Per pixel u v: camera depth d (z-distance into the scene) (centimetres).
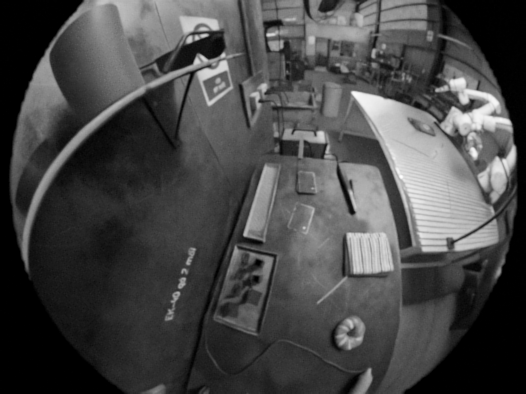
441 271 58.9
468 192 33.6
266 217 51.4
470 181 36.7
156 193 22.5
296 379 15.9
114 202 14.2
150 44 13.0
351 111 267.0
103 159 12.1
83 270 7.4
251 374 18.3
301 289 35.9
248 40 43.4
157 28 12.3
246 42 44.2
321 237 45.9
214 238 46.1
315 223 49.6
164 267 23.7
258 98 59.6
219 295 36.7
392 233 40.6
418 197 43.6
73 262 6.3
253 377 17.5
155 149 21.1
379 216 46.2
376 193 53.0
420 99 181.5
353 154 178.3
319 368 17.5
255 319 31.0
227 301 35.1
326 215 50.9
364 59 506.2
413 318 45.9
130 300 13.8
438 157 55.8
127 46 5.2
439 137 69.7
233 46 37.4
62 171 6.3
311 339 25.0
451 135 65.5
